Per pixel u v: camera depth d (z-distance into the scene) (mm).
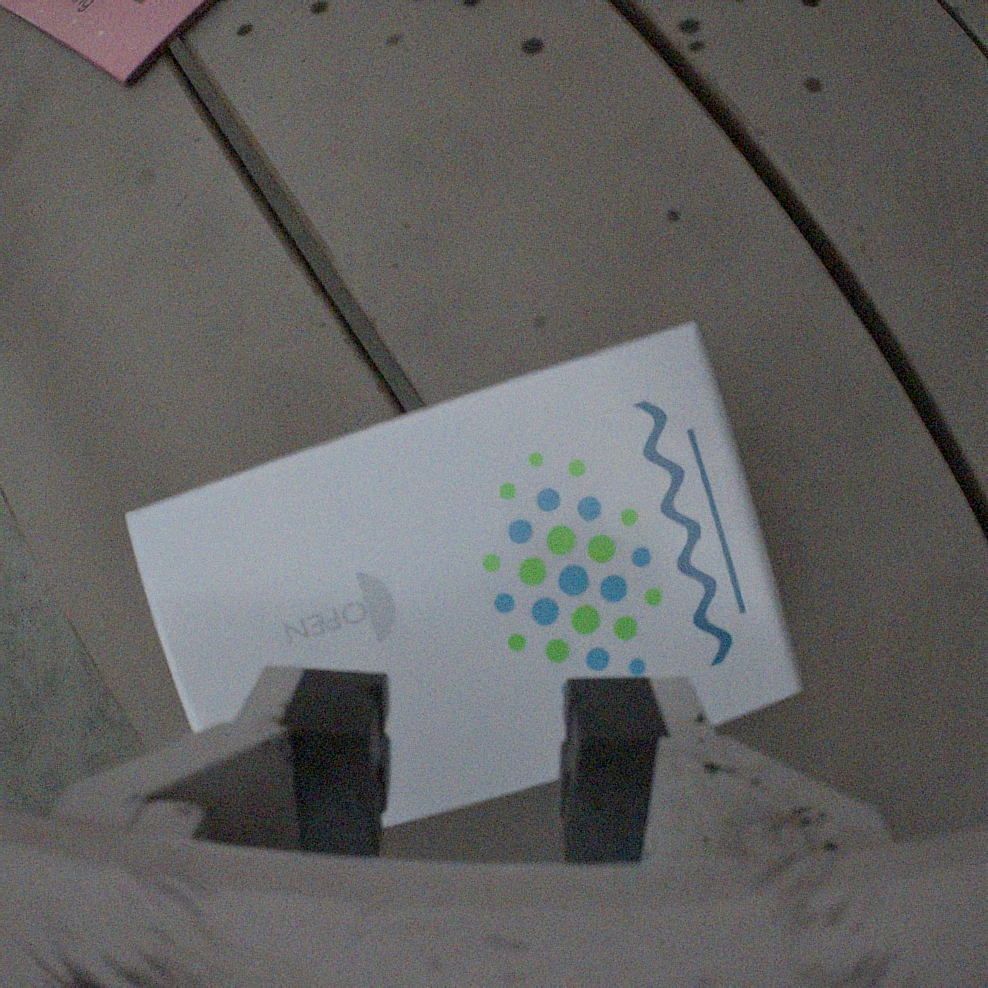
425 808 134
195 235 167
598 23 166
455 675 133
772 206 165
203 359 167
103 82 169
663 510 133
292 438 166
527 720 133
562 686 133
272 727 82
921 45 165
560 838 164
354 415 166
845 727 163
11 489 168
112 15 164
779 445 164
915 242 164
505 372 166
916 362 164
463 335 166
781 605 134
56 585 167
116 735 920
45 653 923
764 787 72
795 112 165
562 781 98
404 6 167
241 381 167
